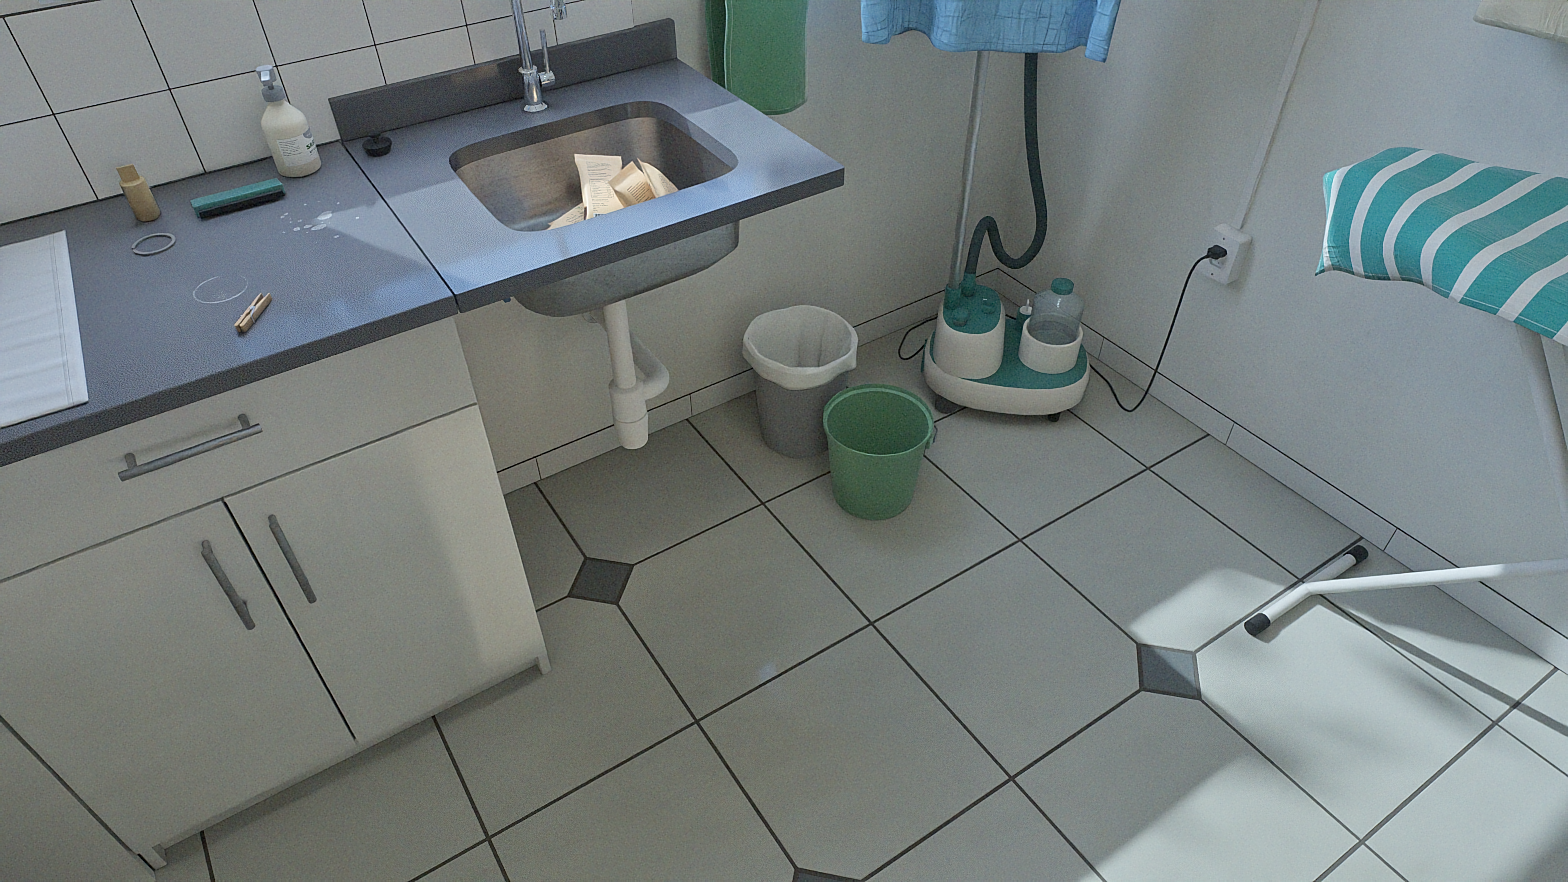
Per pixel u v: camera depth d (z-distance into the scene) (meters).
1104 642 1.921
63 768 1.379
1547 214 1.415
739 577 2.055
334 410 1.297
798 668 1.886
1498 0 1.445
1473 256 1.334
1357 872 1.584
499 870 1.605
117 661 1.330
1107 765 1.728
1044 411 2.340
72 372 1.150
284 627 1.453
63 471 1.148
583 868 1.606
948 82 2.286
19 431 1.082
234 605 1.336
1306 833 1.633
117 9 1.352
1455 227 1.377
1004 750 1.752
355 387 1.295
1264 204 2.017
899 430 2.214
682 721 1.804
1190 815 1.658
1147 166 2.226
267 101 1.450
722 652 1.916
